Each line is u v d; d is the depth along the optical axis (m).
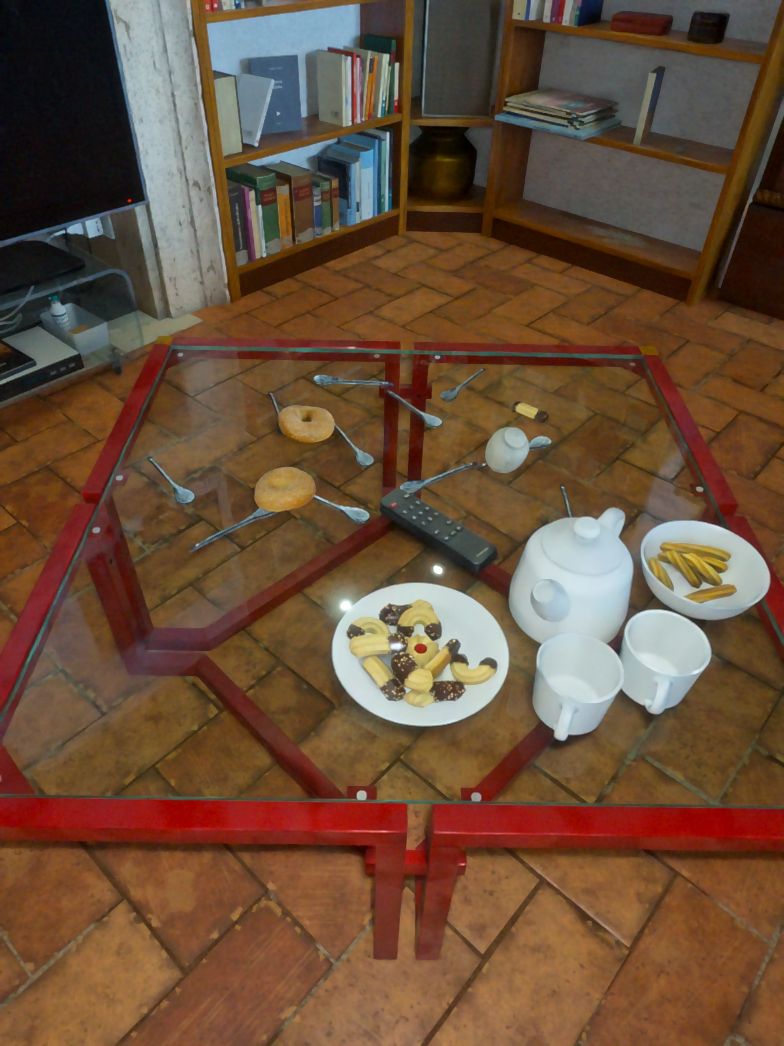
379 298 2.342
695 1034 0.879
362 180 2.489
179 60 1.838
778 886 1.009
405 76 2.388
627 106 2.357
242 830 0.679
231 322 2.201
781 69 1.957
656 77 2.117
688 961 0.937
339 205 2.511
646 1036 0.876
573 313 2.291
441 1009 0.893
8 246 1.780
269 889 0.994
